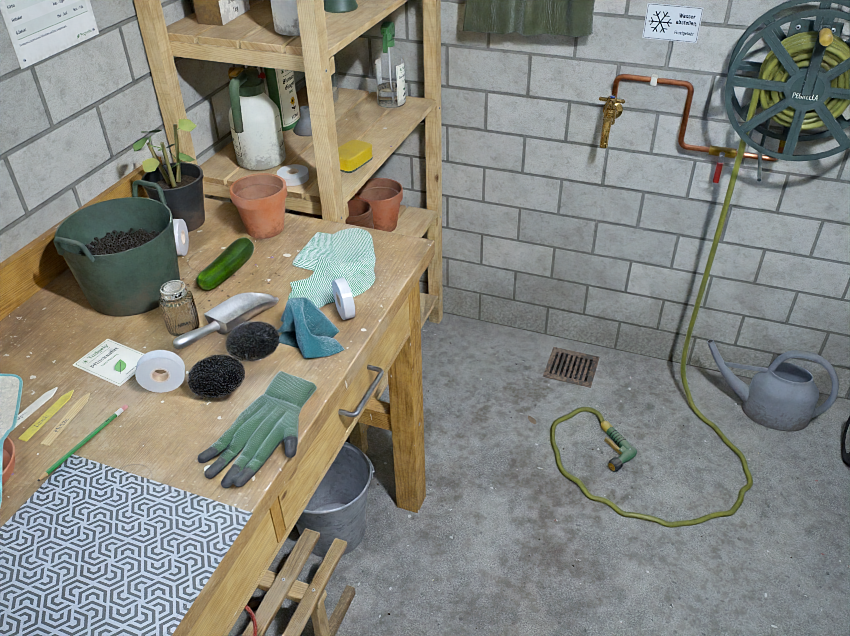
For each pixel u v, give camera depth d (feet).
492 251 8.311
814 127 5.798
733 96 6.233
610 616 5.949
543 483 7.021
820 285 7.172
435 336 8.758
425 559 6.394
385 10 5.668
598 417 7.625
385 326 4.591
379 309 4.578
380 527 6.661
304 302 4.311
